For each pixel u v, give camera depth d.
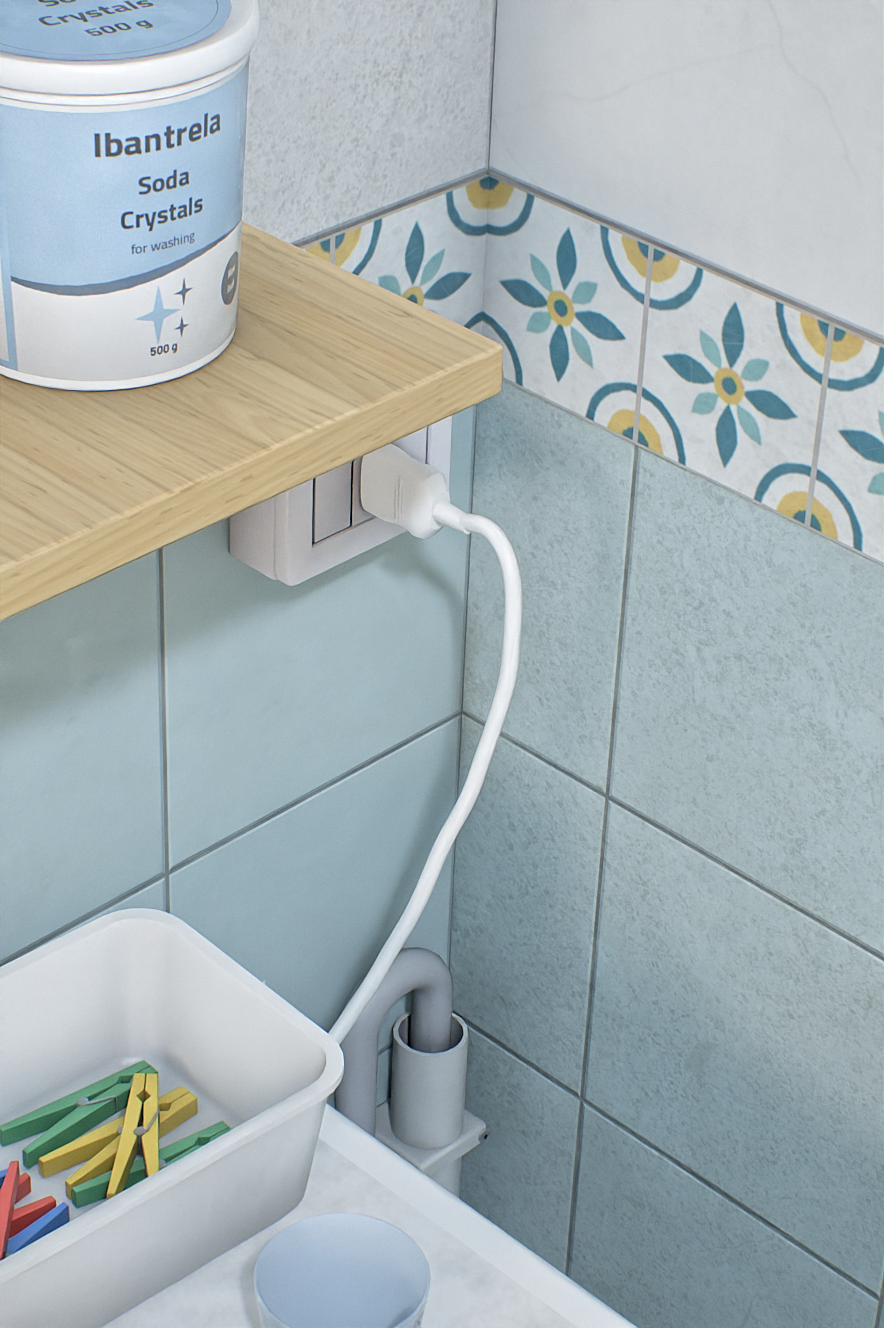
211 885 1.393
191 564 1.284
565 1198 1.584
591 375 1.320
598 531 1.359
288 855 1.428
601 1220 1.568
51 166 0.933
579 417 1.339
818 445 1.236
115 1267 1.102
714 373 1.264
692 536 1.315
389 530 1.311
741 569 1.301
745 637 1.315
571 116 1.269
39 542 0.901
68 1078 1.226
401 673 1.433
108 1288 1.107
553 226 1.301
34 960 1.191
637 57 1.228
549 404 1.350
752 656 1.317
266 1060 1.185
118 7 0.957
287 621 1.350
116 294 0.962
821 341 1.213
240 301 1.045
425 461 1.312
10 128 0.929
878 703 1.271
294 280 1.061
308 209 1.242
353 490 1.281
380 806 1.468
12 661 1.227
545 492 1.375
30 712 1.248
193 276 0.974
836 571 1.259
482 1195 1.641
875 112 1.149
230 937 1.422
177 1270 1.135
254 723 1.364
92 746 1.287
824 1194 1.425
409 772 1.474
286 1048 1.172
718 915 1.402
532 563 1.402
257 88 1.189
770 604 1.296
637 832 1.422
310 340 1.022
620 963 1.471
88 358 0.975
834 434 1.227
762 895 1.374
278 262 1.073
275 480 0.964
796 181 1.191
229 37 0.936
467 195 1.313
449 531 1.413
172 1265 1.130
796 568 1.276
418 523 1.262
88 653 1.259
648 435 1.308
